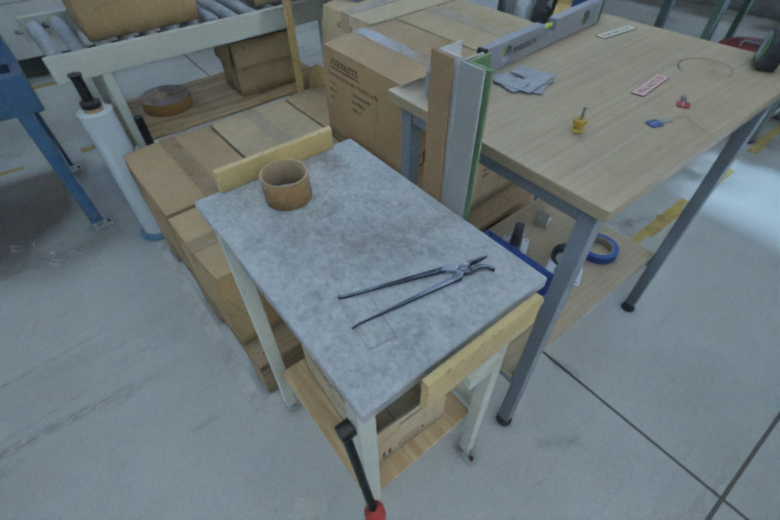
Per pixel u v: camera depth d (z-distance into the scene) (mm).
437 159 730
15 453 1184
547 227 1412
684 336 1404
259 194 775
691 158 708
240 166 766
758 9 3324
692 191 1913
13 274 1628
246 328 1192
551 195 703
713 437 1186
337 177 807
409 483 1111
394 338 562
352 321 581
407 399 1037
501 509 1069
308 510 1073
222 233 705
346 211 739
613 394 1270
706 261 1627
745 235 1719
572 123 772
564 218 1441
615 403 1252
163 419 1237
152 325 1460
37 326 1466
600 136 741
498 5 2586
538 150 715
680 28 3208
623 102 821
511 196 1682
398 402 1032
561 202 693
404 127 924
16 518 1079
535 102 828
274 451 1170
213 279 1055
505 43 903
